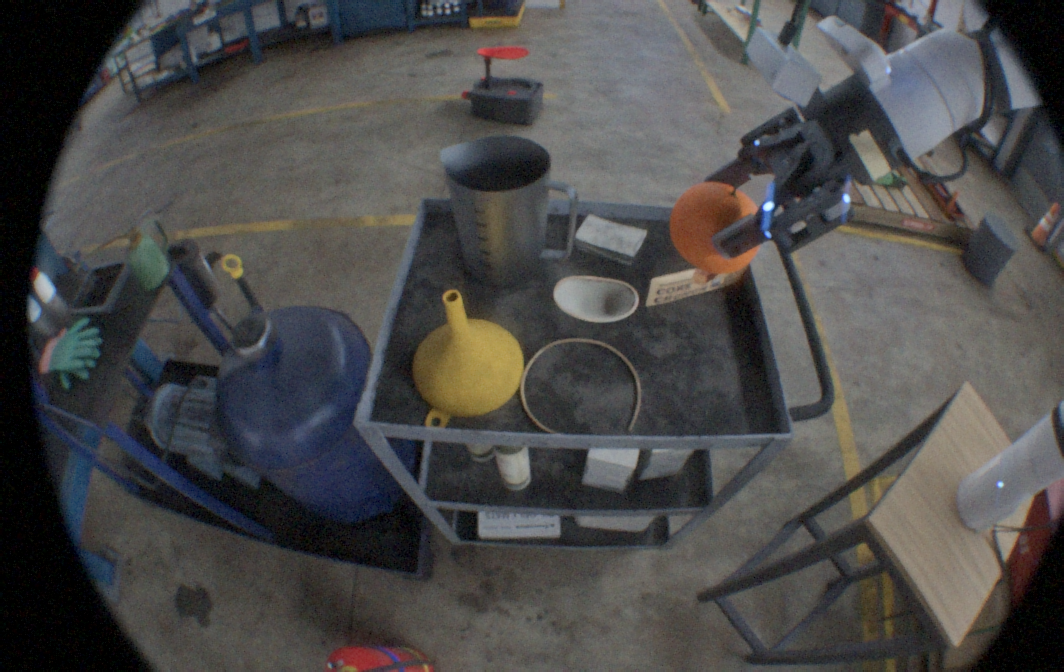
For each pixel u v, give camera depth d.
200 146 2.672
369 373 0.619
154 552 1.101
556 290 0.712
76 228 2.221
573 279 0.732
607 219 0.854
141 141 2.943
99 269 0.720
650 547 1.149
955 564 0.450
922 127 0.227
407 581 1.210
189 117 3.061
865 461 1.448
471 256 0.715
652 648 1.116
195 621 0.992
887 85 0.229
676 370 0.673
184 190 2.333
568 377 0.662
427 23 3.655
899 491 0.531
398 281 0.726
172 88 3.756
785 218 0.281
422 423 0.613
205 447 1.015
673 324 0.720
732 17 3.867
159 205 2.261
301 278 1.871
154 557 1.089
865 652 0.573
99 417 0.536
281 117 2.791
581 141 2.493
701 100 2.912
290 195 2.220
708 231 0.341
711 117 2.768
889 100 0.231
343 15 3.472
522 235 0.671
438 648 1.095
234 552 1.179
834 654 0.667
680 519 1.353
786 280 1.944
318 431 0.809
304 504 0.989
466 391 0.606
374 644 1.079
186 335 1.672
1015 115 2.616
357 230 2.045
